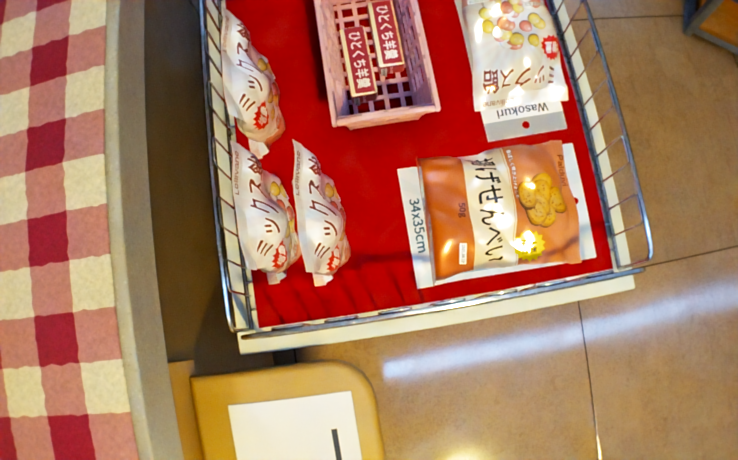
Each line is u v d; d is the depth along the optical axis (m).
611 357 1.187
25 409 0.423
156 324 0.487
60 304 0.436
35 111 0.465
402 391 1.194
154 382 0.456
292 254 0.604
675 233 1.224
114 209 0.450
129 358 0.430
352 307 0.636
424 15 0.689
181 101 0.761
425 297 0.635
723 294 1.196
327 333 0.641
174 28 0.759
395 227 0.648
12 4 0.487
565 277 0.633
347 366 0.603
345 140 0.666
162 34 0.701
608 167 0.660
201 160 0.828
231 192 0.671
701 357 1.176
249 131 0.587
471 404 1.184
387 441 1.178
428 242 0.612
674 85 1.282
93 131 0.458
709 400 1.158
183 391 0.580
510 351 1.199
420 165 0.606
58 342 0.431
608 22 1.313
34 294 0.438
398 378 1.199
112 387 0.424
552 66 0.644
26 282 0.440
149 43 0.647
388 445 1.177
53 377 0.426
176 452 0.468
